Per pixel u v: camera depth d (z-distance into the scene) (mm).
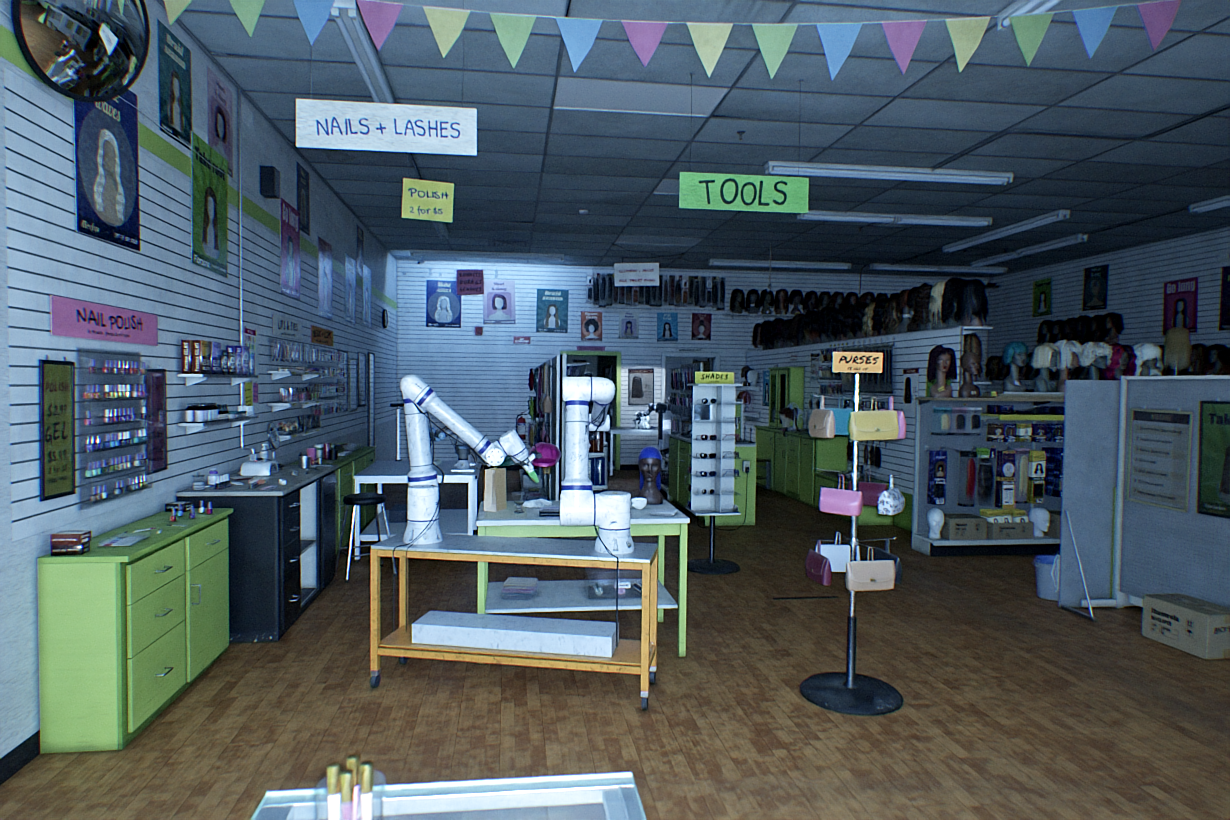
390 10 3677
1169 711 3750
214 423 4723
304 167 7294
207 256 4946
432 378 13438
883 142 6585
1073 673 4236
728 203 5221
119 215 3828
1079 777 3106
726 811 2831
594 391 3881
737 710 3709
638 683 4029
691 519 8916
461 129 4008
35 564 3176
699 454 6361
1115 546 5514
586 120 6107
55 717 3213
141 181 4081
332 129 3927
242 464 5320
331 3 3668
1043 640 4783
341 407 8449
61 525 3359
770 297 13892
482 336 13508
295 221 6973
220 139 5170
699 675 4149
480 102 5761
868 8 4243
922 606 5494
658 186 8106
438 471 7028
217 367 4793
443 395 13460
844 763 3200
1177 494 5024
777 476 11161
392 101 5547
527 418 13672
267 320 6205
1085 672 4253
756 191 5242
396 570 6372
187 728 3455
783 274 14171
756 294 13859
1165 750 3345
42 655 3197
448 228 10496
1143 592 5294
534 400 11040
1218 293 9941
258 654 4394
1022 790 3001
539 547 3909
